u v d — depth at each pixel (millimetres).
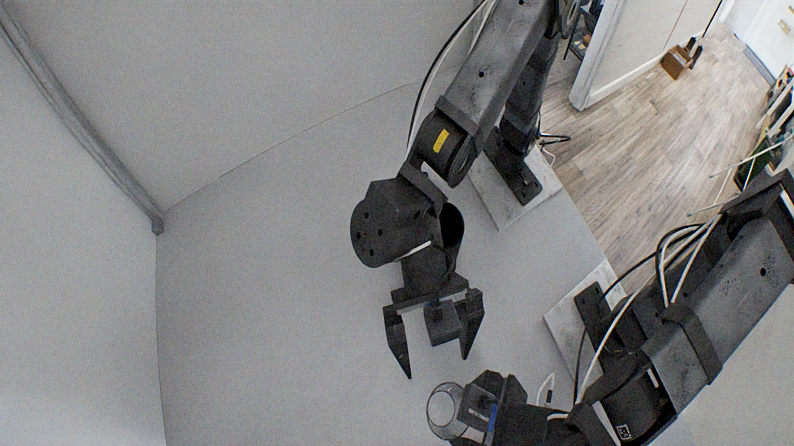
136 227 570
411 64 798
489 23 316
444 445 462
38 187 283
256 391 503
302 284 596
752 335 764
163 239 649
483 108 311
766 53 2379
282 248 631
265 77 617
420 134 341
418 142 346
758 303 147
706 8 2018
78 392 280
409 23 703
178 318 561
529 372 506
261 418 482
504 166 664
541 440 269
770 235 143
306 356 534
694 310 188
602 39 1426
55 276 294
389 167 714
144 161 564
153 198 640
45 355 237
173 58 470
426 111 790
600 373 480
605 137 1717
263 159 742
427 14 706
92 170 440
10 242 212
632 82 1987
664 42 1923
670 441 408
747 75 2297
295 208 674
